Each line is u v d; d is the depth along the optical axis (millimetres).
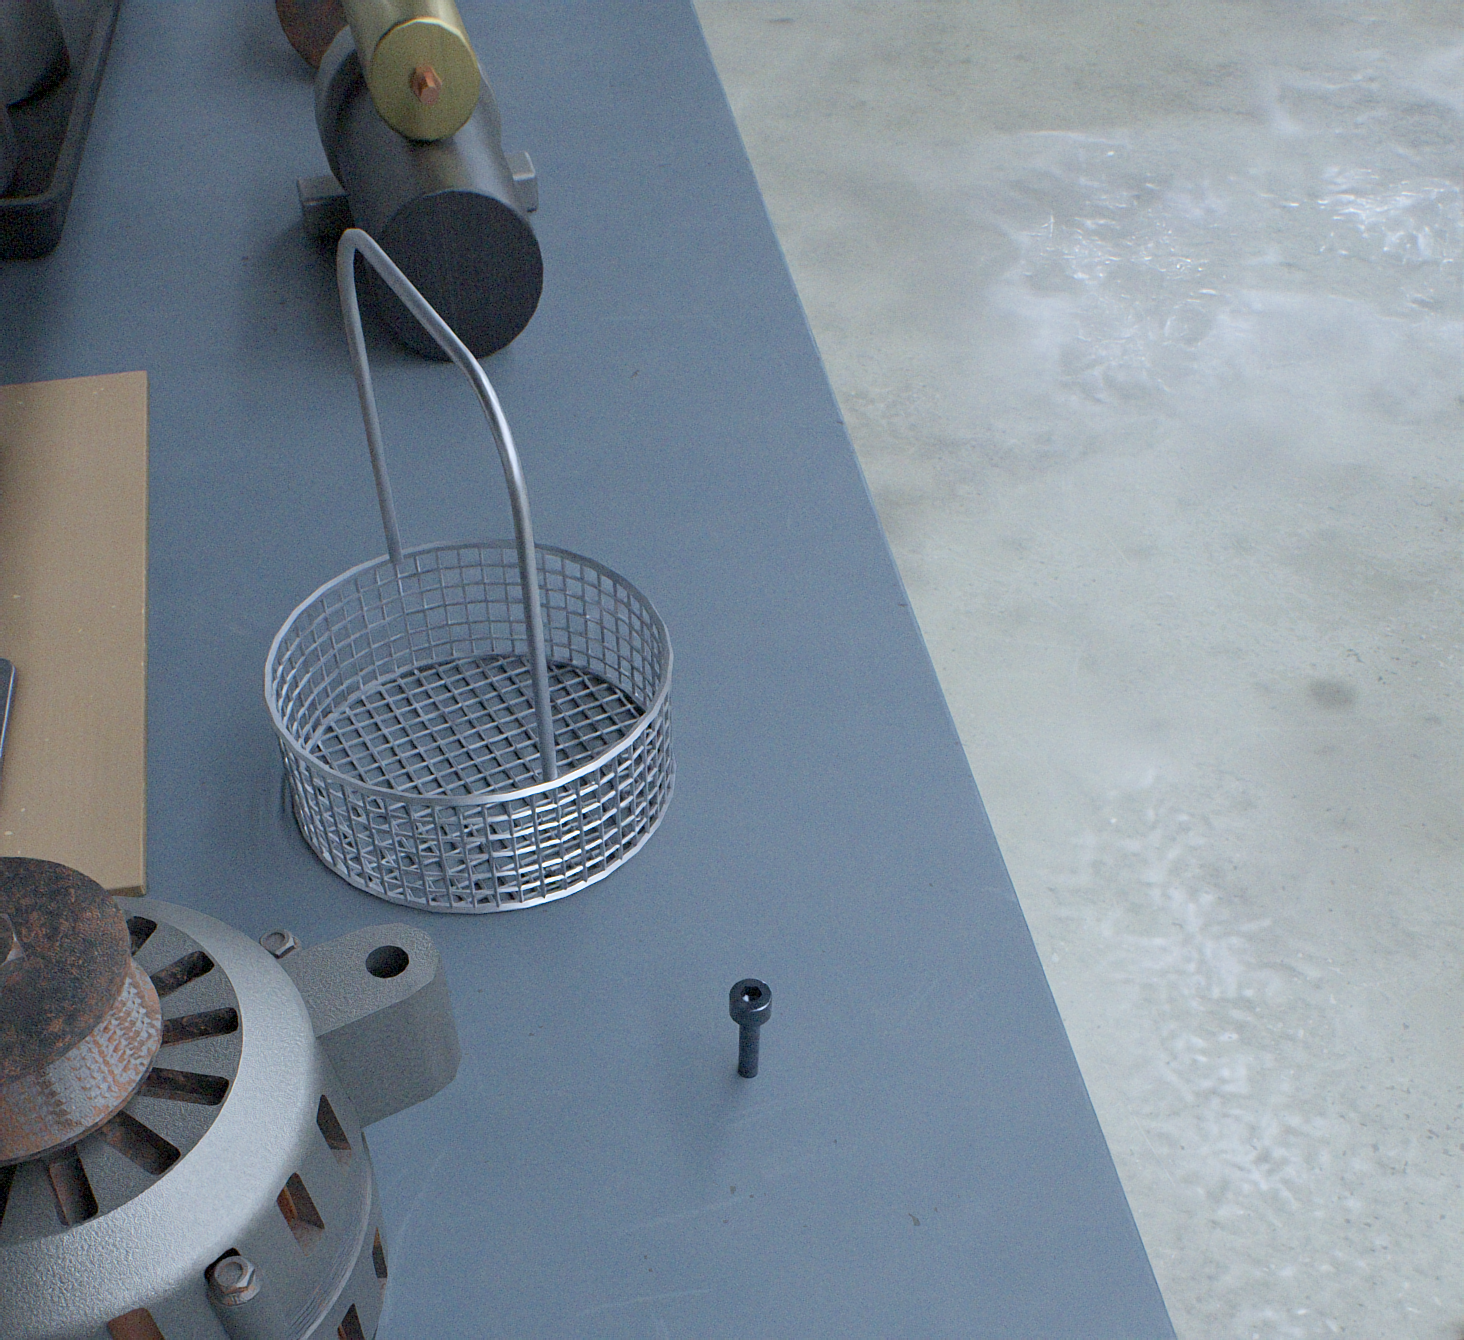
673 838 568
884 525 982
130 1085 336
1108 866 808
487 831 515
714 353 761
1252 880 802
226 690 617
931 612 931
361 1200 396
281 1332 356
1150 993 759
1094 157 1274
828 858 562
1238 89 1347
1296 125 1306
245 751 596
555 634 636
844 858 562
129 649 622
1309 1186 694
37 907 334
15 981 322
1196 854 813
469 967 532
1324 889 798
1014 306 1137
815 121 1314
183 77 947
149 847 566
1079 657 906
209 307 788
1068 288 1151
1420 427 1043
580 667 619
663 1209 476
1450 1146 706
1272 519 984
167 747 598
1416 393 1067
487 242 715
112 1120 347
